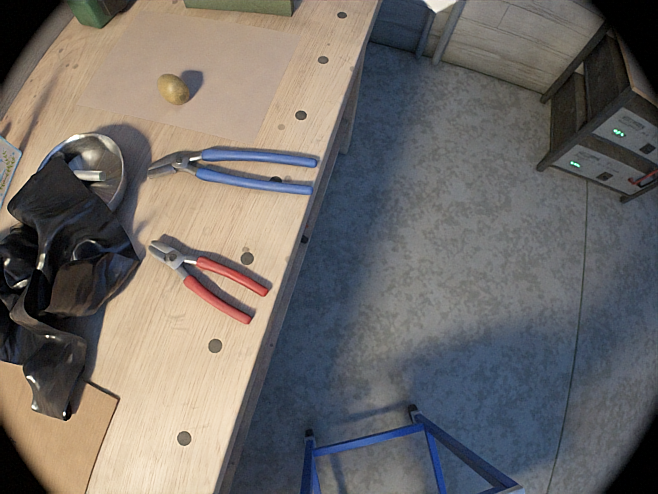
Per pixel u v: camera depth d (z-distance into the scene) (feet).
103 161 1.470
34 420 1.183
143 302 1.346
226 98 1.615
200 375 1.279
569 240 4.615
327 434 3.890
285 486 3.719
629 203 4.820
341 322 4.240
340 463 3.805
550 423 3.950
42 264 1.177
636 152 3.753
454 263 4.480
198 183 1.491
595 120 3.609
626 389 4.058
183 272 1.343
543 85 5.136
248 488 3.699
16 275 1.215
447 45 5.078
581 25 3.850
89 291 1.178
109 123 1.570
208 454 1.203
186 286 1.327
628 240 4.649
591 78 3.967
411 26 4.952
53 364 1.198
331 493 3.710
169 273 1.381
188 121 1.576
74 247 1.308
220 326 1.330
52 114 1.586
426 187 4.764
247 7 1.744
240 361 1.297
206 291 1.322
